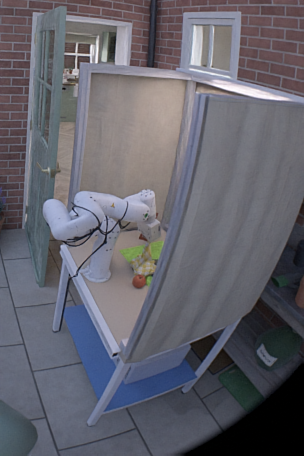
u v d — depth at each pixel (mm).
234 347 1223
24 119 2886
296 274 1054
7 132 2886
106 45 7634
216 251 788
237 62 1888
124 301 1209
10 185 3028
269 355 966
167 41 2726
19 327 1906
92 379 1271
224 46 3283
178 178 1697
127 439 988
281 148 732
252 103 674
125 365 923
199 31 2523
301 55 1321
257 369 1014
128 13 2817
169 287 774
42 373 1517
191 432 929
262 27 1611
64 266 1699
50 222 1138
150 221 1308
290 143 746
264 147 722
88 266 1401
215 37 3225
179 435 934
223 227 767
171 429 991
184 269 763
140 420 1104
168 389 1127
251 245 819
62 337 1819
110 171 1670
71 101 7470
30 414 1212
